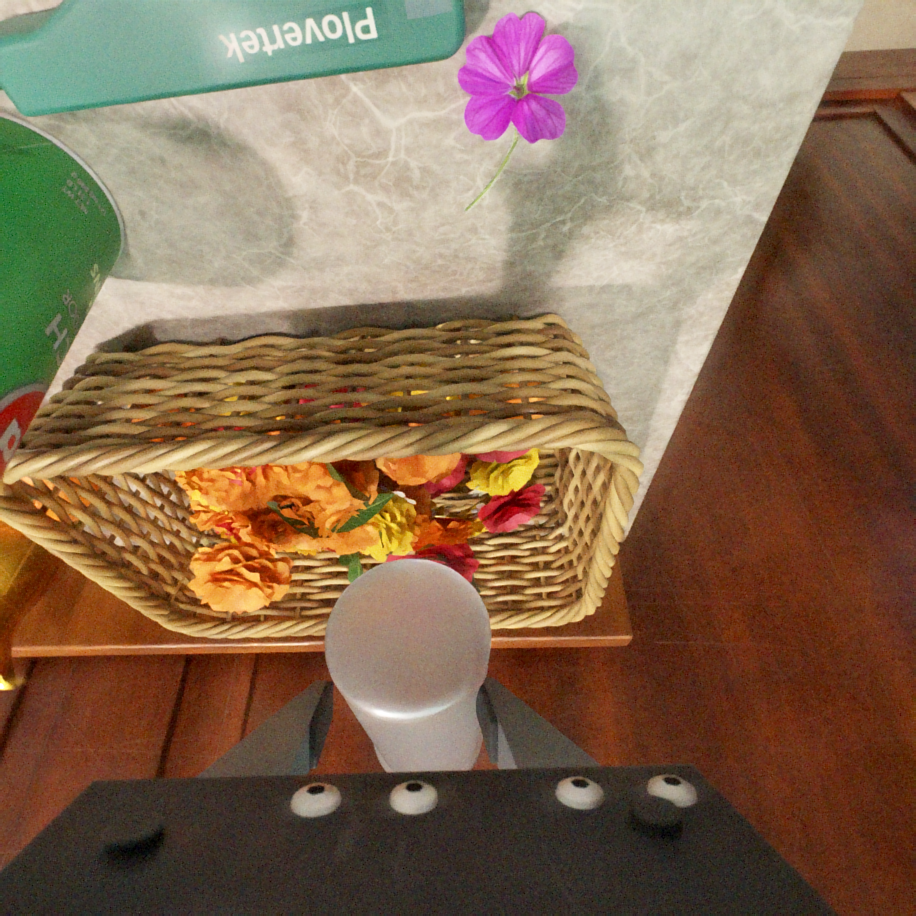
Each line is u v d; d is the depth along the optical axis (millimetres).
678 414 318
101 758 388
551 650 427
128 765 385
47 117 190
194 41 156
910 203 725
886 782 370
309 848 62
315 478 266
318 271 240
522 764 125
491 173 206
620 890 56
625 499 229
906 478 498
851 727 389
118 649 400
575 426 198
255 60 159
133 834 61
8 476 215
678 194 213
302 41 156
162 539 337
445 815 68
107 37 155
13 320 165
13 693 419
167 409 232
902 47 946
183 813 68
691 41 173
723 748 385
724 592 447
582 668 419
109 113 189
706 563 461
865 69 908
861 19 914
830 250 678
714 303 255
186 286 246
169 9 150
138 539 317
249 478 272
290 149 199
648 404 311
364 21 152
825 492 493
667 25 170
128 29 154
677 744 388
